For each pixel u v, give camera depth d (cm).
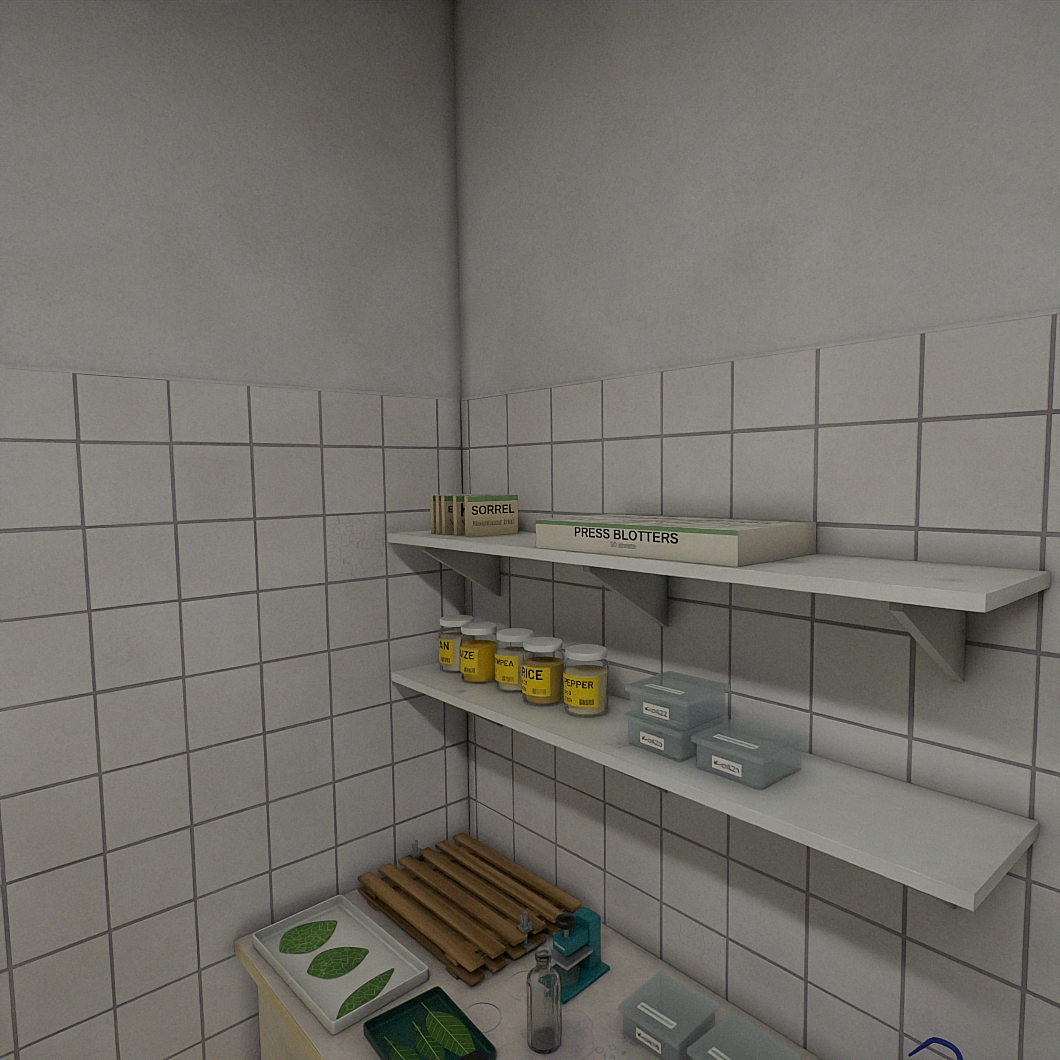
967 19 93.1
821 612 112.3
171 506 136.9
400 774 173.6
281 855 155.0
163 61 132.7
